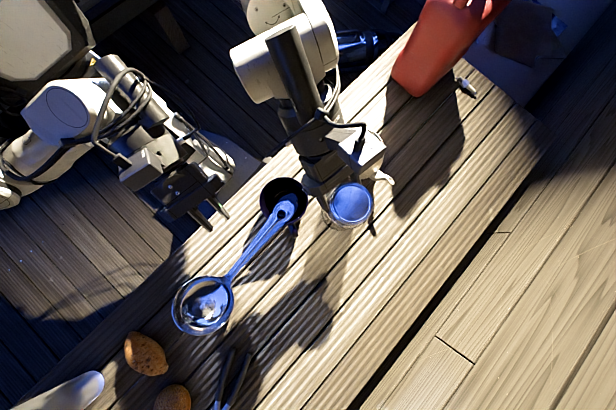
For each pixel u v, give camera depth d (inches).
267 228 19.35
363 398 22.26
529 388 12.79
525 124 25.59
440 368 18.11
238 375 20.05
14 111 56.56
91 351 19.53
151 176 11.29
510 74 37.49
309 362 20.31
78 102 11.21
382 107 24.98
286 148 23.58
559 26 39.67
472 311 19.75
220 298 20.62
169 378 19.51
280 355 20.28
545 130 25.60
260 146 58.48
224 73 61.42
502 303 18.04
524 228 22.18
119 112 12.49
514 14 39.48
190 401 18.91
